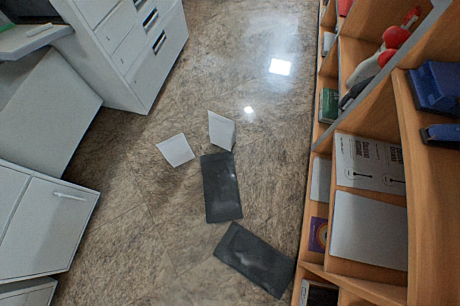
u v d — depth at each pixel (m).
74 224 0.724
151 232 0.859
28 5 0.514
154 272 0.795
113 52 0.674
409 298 0.249
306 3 1.555
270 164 0.987
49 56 0.634
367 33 0.808
